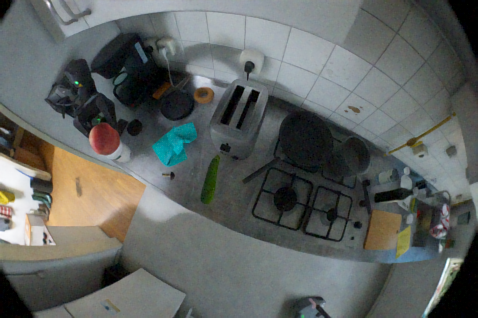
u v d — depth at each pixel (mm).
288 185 586
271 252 1224
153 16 467
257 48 492
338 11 82
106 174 1529
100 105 302
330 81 469
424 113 266
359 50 303
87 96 296
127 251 1207
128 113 750
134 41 539
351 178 582
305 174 602
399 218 458
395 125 423
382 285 792
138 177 618
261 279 1120
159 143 674
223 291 1079
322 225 520
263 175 609
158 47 596
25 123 244
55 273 318
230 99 520
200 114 725
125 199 1426
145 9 147
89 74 282
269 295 1039
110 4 135
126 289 689
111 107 356
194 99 759
